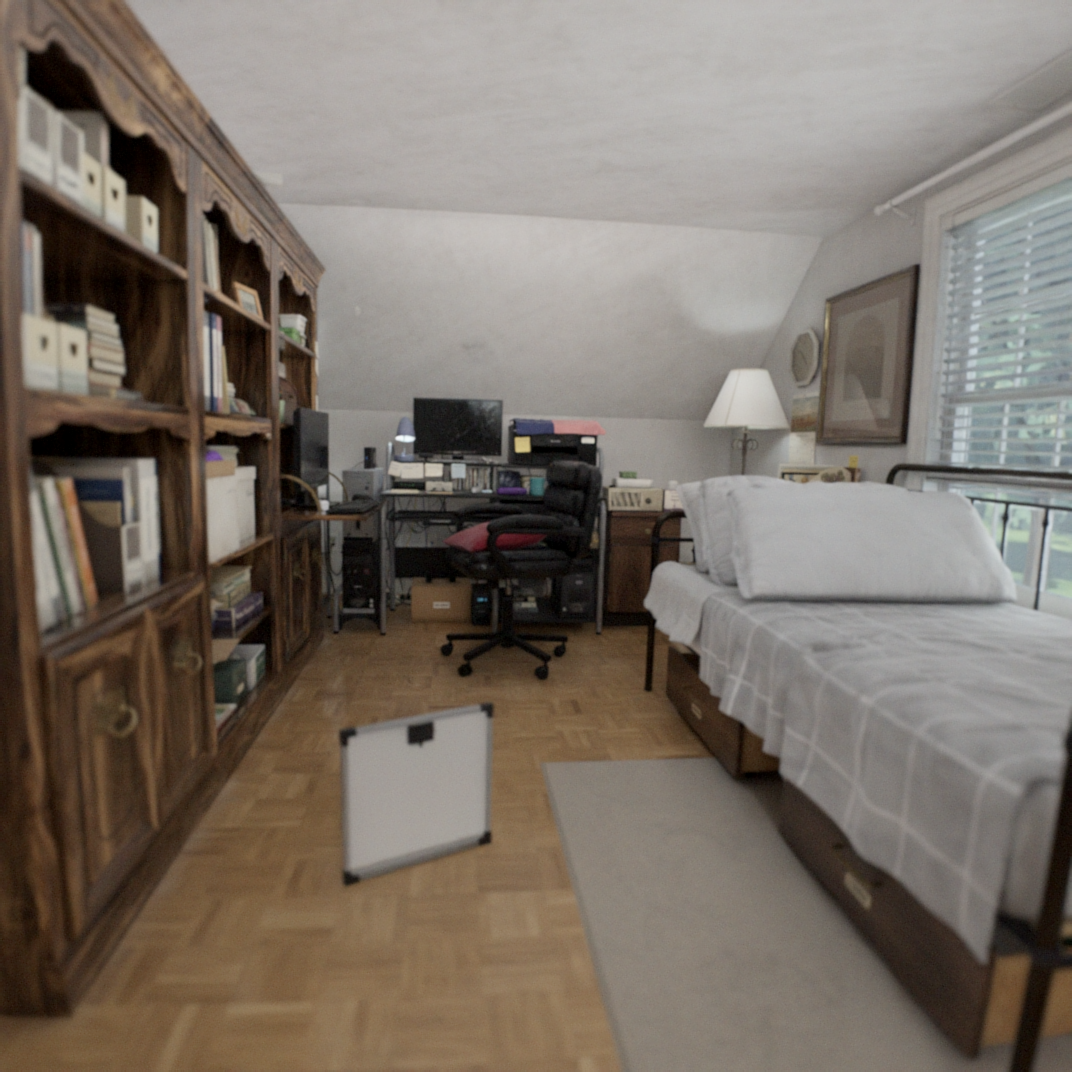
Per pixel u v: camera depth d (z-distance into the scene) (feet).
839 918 4.864
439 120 7.869
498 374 14.141
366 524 11.916
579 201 10.448
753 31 5.936
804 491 7.325
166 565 6.044
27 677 3.545
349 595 11.972
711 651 6.950
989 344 8.146
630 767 7.228
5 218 3.273
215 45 6.316
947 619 6.195
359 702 8.891
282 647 9.060
